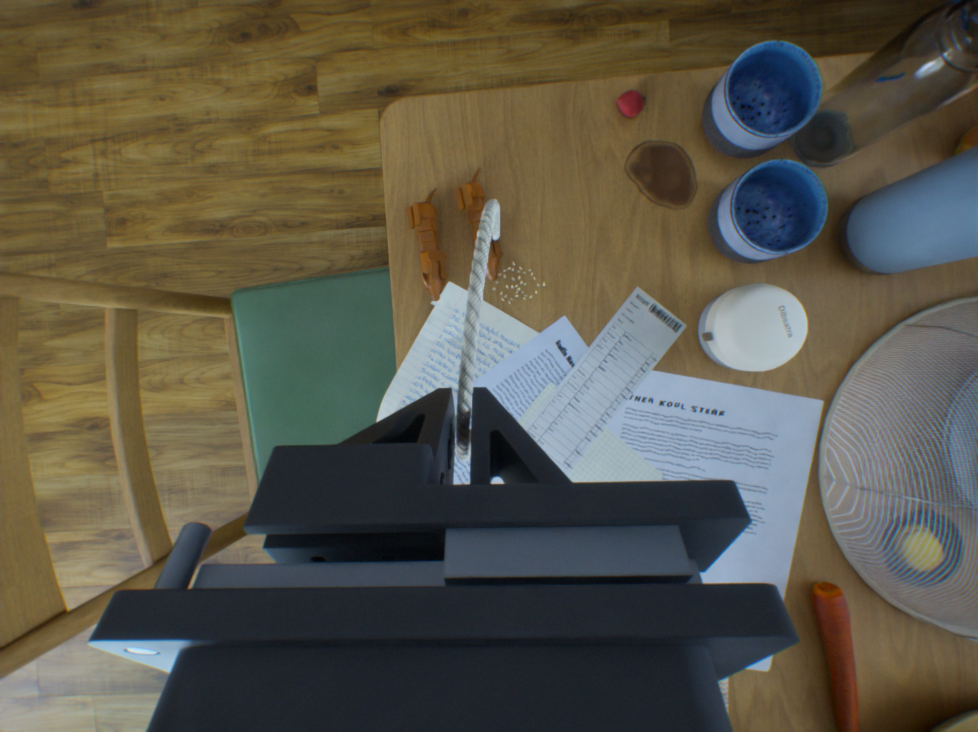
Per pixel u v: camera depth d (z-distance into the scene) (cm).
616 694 6.1
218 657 6.6
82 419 120.1
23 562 46.3
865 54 42.8
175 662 6.7
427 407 11.7
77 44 117.6
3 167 119.3
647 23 111.3
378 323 71.5
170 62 116.6
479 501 7.7
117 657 121.3
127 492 58.5
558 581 7.2
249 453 77.2
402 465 8.2
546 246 44.5
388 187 45.0
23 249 119.6
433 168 44.8
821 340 43.6
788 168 38.4
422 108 44.7
